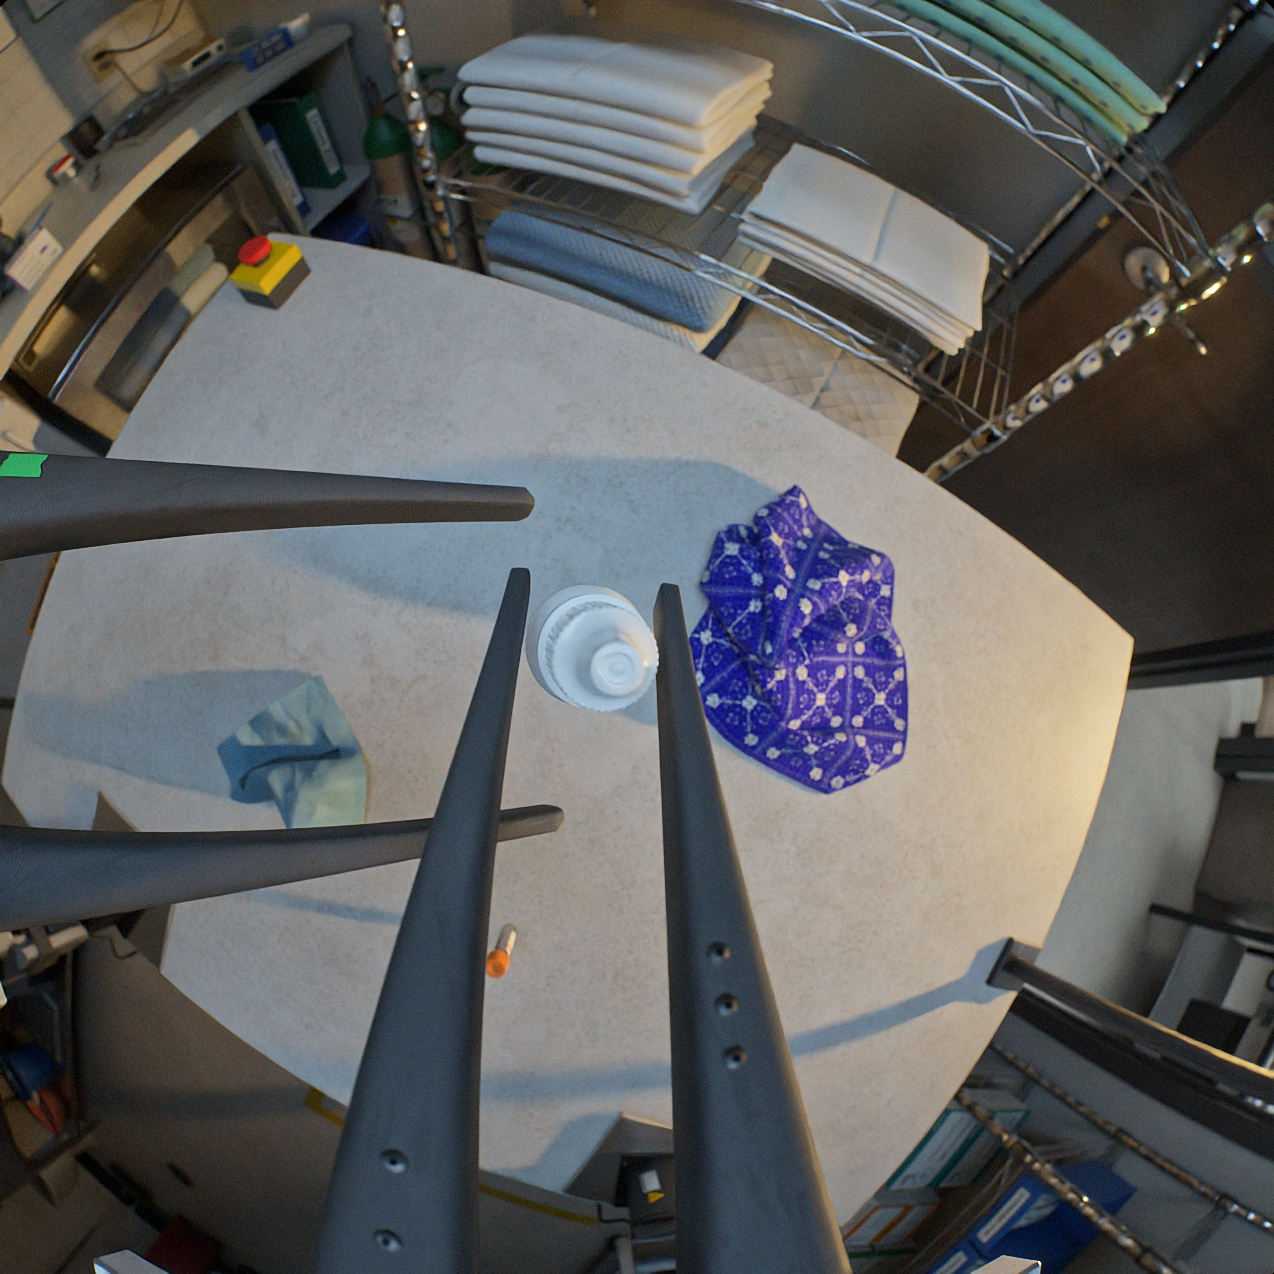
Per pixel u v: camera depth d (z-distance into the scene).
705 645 0.440
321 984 0.382
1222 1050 0.693
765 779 0.440
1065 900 1.239
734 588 0.415
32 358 0.488
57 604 0.399
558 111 0.376
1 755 0.554
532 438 0.463
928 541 0.482
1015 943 0.423
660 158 0.403
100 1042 0.893
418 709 0.426
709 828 0.067
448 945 0.051
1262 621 0.593
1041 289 0.501
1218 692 1.409
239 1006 0.367
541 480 0.459
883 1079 0.406
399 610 0.435
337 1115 0.995
